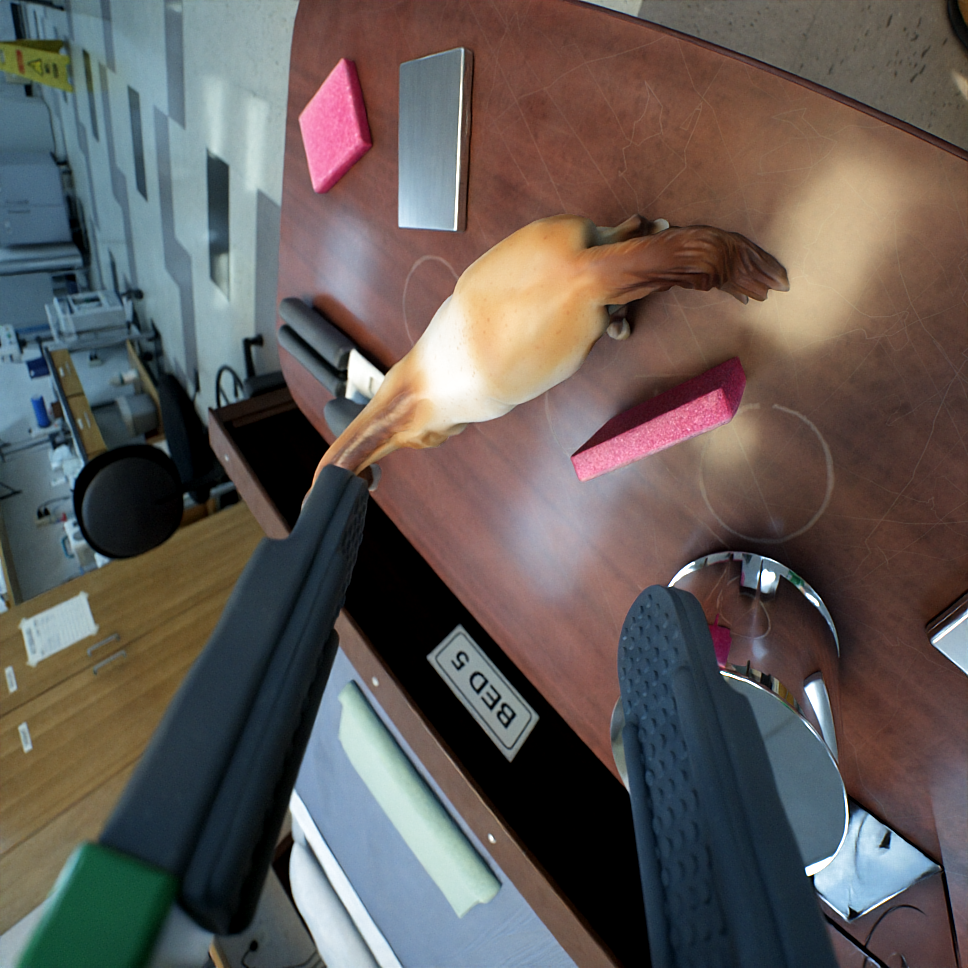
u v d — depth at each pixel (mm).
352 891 1285
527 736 391
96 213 4113
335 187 366
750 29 624
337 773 982
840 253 163
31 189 4341
